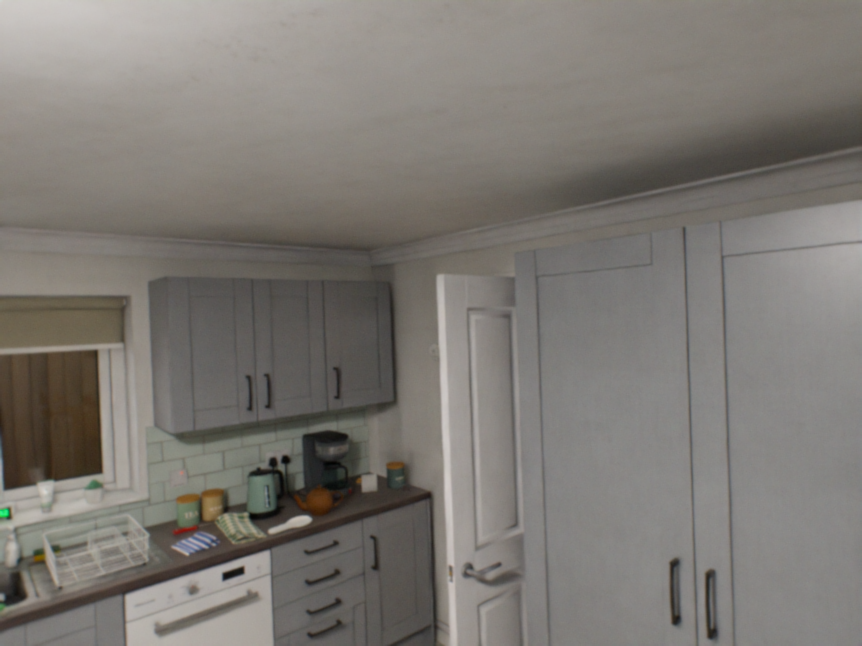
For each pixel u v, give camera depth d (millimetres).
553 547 1876
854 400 1235
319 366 3028
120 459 2845
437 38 913
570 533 1822
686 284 1504
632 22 886
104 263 2646
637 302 1616
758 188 1881
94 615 2087
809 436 1302
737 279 1409
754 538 1400
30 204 1952
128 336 2785
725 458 1436
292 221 2443
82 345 2641
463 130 1358
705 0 831
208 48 918
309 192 1927
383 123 1291
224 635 2397
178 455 2842
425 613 3136
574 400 1792
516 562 2108
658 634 1603
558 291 1824
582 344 1762
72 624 2041
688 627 1525
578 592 1806
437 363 3190
